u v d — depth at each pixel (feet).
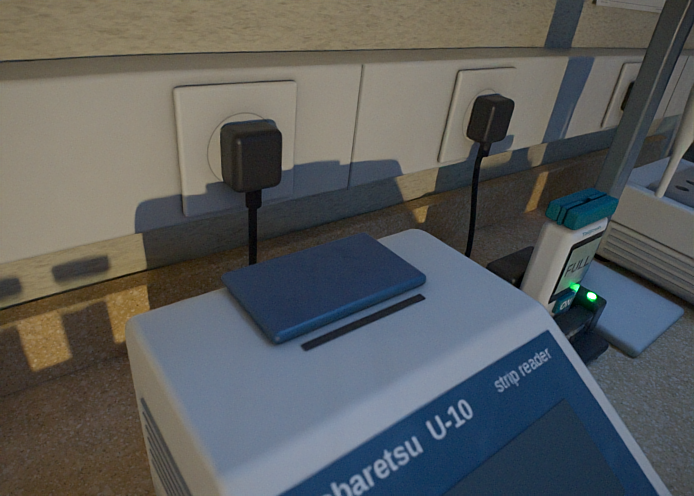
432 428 0.584
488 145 1.486
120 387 1.149
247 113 0.997
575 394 0.704
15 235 0.852
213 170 1.012
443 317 0.720
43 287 1.096
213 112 0.952
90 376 1.166
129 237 1.169
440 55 1.374
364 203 1.634
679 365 1.434
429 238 0.925
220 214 1.102
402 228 1.717
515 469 0.598
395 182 1.682
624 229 1.803
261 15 1.105
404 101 1.288
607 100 2.013
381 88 1.217
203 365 0.589
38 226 0.870
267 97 1.009
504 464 0.596
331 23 1.226
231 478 0.471
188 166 0.975
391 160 1.369
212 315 0.668
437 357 0.646
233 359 0.602
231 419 0.527
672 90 2.416
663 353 1.475
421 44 1.447
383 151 1.331
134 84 0.856
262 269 0.742
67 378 1.152
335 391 0.576
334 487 0.503
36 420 1.042
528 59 1.540
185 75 0.905
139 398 0.736
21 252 0.872
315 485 0.497
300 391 0.570
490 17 1.574
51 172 0.841
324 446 0.522
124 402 1.114
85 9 0.888
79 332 1.128
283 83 1.020
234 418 0.529
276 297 0.686
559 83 1.718
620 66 1.943
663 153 3.277
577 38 1.946
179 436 0.550
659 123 2.964
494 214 2.078
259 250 1.367
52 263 1.083
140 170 0.939
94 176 0.890
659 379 1.373
